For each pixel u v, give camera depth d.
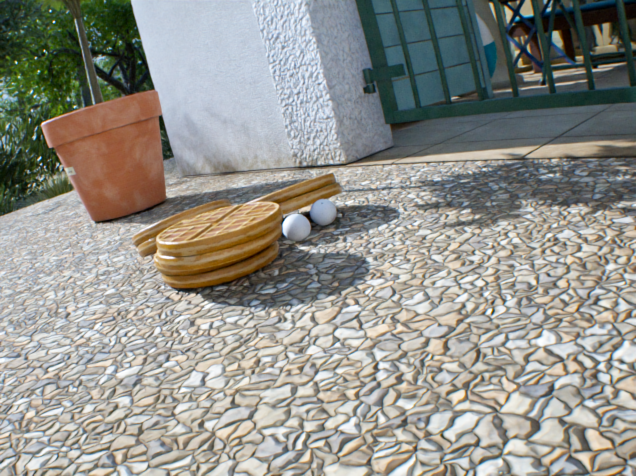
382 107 1.424
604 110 1.286
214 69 1.737
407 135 1.666
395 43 1.791
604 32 3.060
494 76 2.499
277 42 1.455
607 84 1.793
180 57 1.859
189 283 0.776
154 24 1.913
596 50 3.152
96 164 1.493
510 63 1.096
